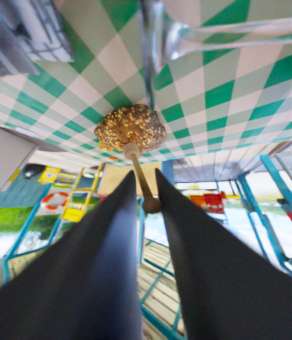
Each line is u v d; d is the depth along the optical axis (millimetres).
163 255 2923
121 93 109
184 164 1964
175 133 170
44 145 1432
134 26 66
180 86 100
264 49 73
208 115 132
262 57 77
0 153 1080
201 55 78
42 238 11652
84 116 142
